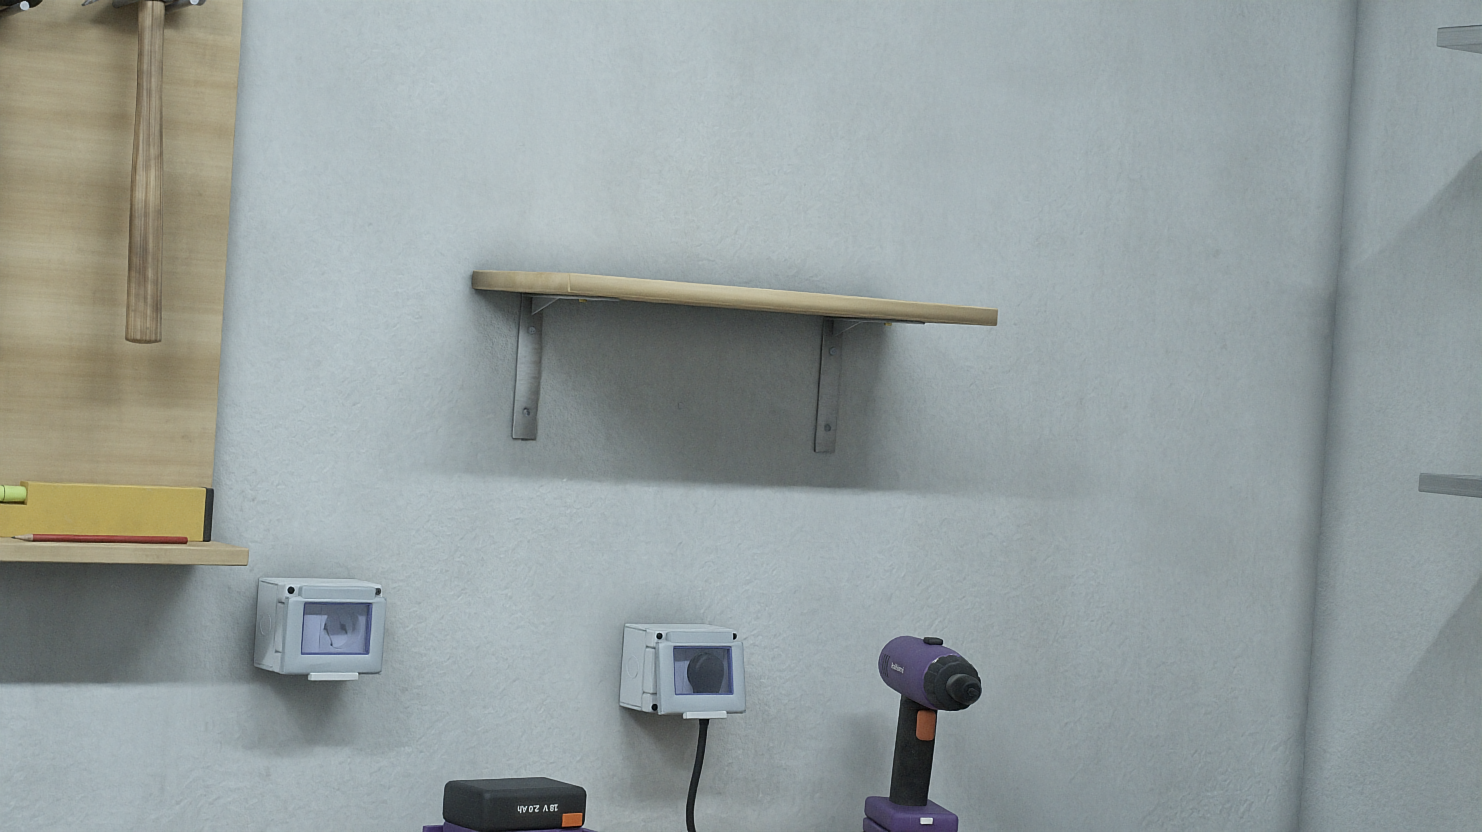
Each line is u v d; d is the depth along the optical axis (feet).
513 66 9.662
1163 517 11.303
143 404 8.955
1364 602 11.549
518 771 9.810
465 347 9.619
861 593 10.542
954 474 10.742
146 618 9.064
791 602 10.377
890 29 10.482
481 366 9.655
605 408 9.921
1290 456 11.650
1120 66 11.070
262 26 9.172
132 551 8.661
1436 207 11.340
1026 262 10.873
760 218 10.222
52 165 8.760
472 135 9.593
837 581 10.481
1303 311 11.647
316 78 9.281
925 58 10.573
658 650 9.828
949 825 9.993
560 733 9.891
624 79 9.895
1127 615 11.230
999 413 10.841
